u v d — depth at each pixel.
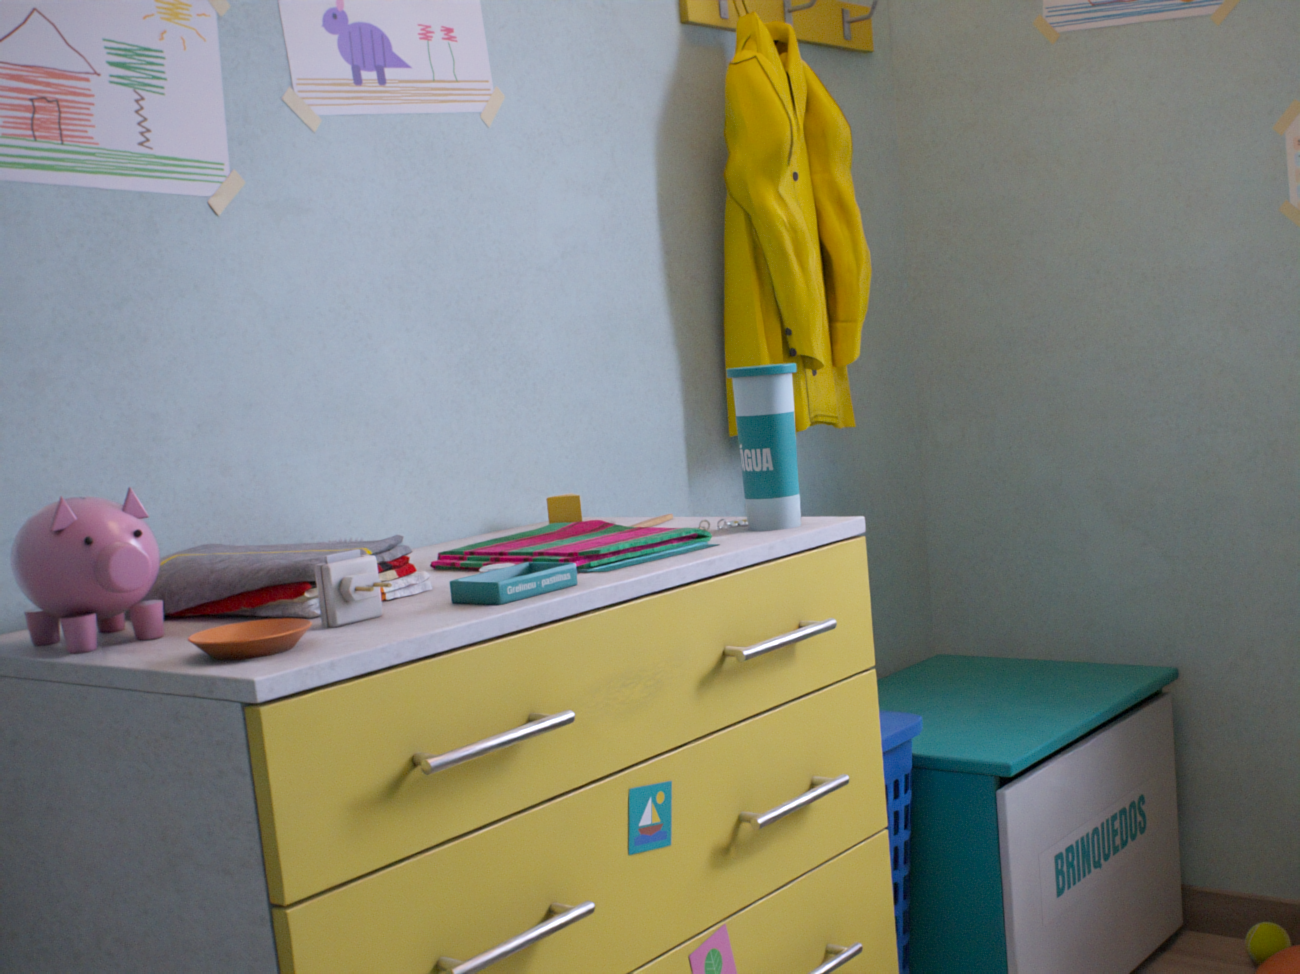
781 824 1.636
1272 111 2.305
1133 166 2.439
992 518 2.681
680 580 1.498
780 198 2.157
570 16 2.030
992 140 2.569
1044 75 2.499
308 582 1.368
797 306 2.173
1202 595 2.487
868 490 2.612
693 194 2.235
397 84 1.804
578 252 2.049
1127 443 2.519
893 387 2.670
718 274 2.284
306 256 1.708
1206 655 2.499
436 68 1.850
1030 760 2.091
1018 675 2.533
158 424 1.569
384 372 1.796
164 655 1.249
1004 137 2.556
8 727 1.331
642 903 1.461
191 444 1.599
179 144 1.582
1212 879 2.555
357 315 1.764
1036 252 2.556
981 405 2.659
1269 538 2.410
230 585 1.391
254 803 1.145
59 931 1.337
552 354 2.013
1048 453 2.601
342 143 1.744
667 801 1.487
